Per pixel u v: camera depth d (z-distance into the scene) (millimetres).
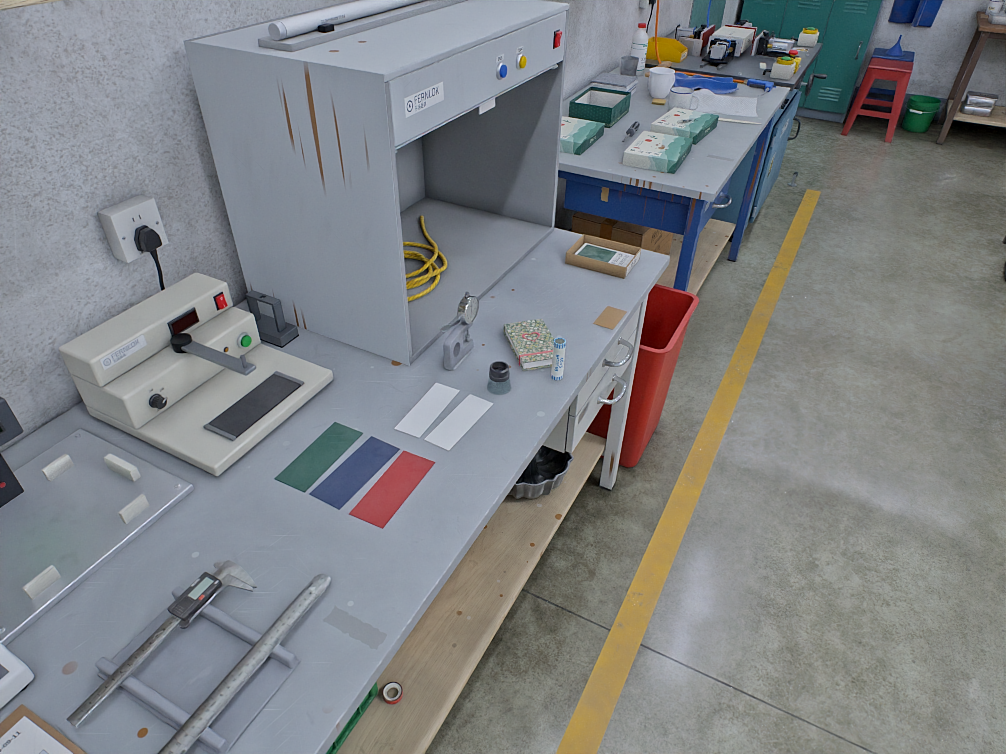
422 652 1480
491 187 1735
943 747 1512
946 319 2908
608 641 1701
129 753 726
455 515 991
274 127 1103
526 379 1247
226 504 1001
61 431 1119
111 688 754
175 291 1187
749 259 3310
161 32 1113
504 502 1823
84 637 831
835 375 2584
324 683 789
